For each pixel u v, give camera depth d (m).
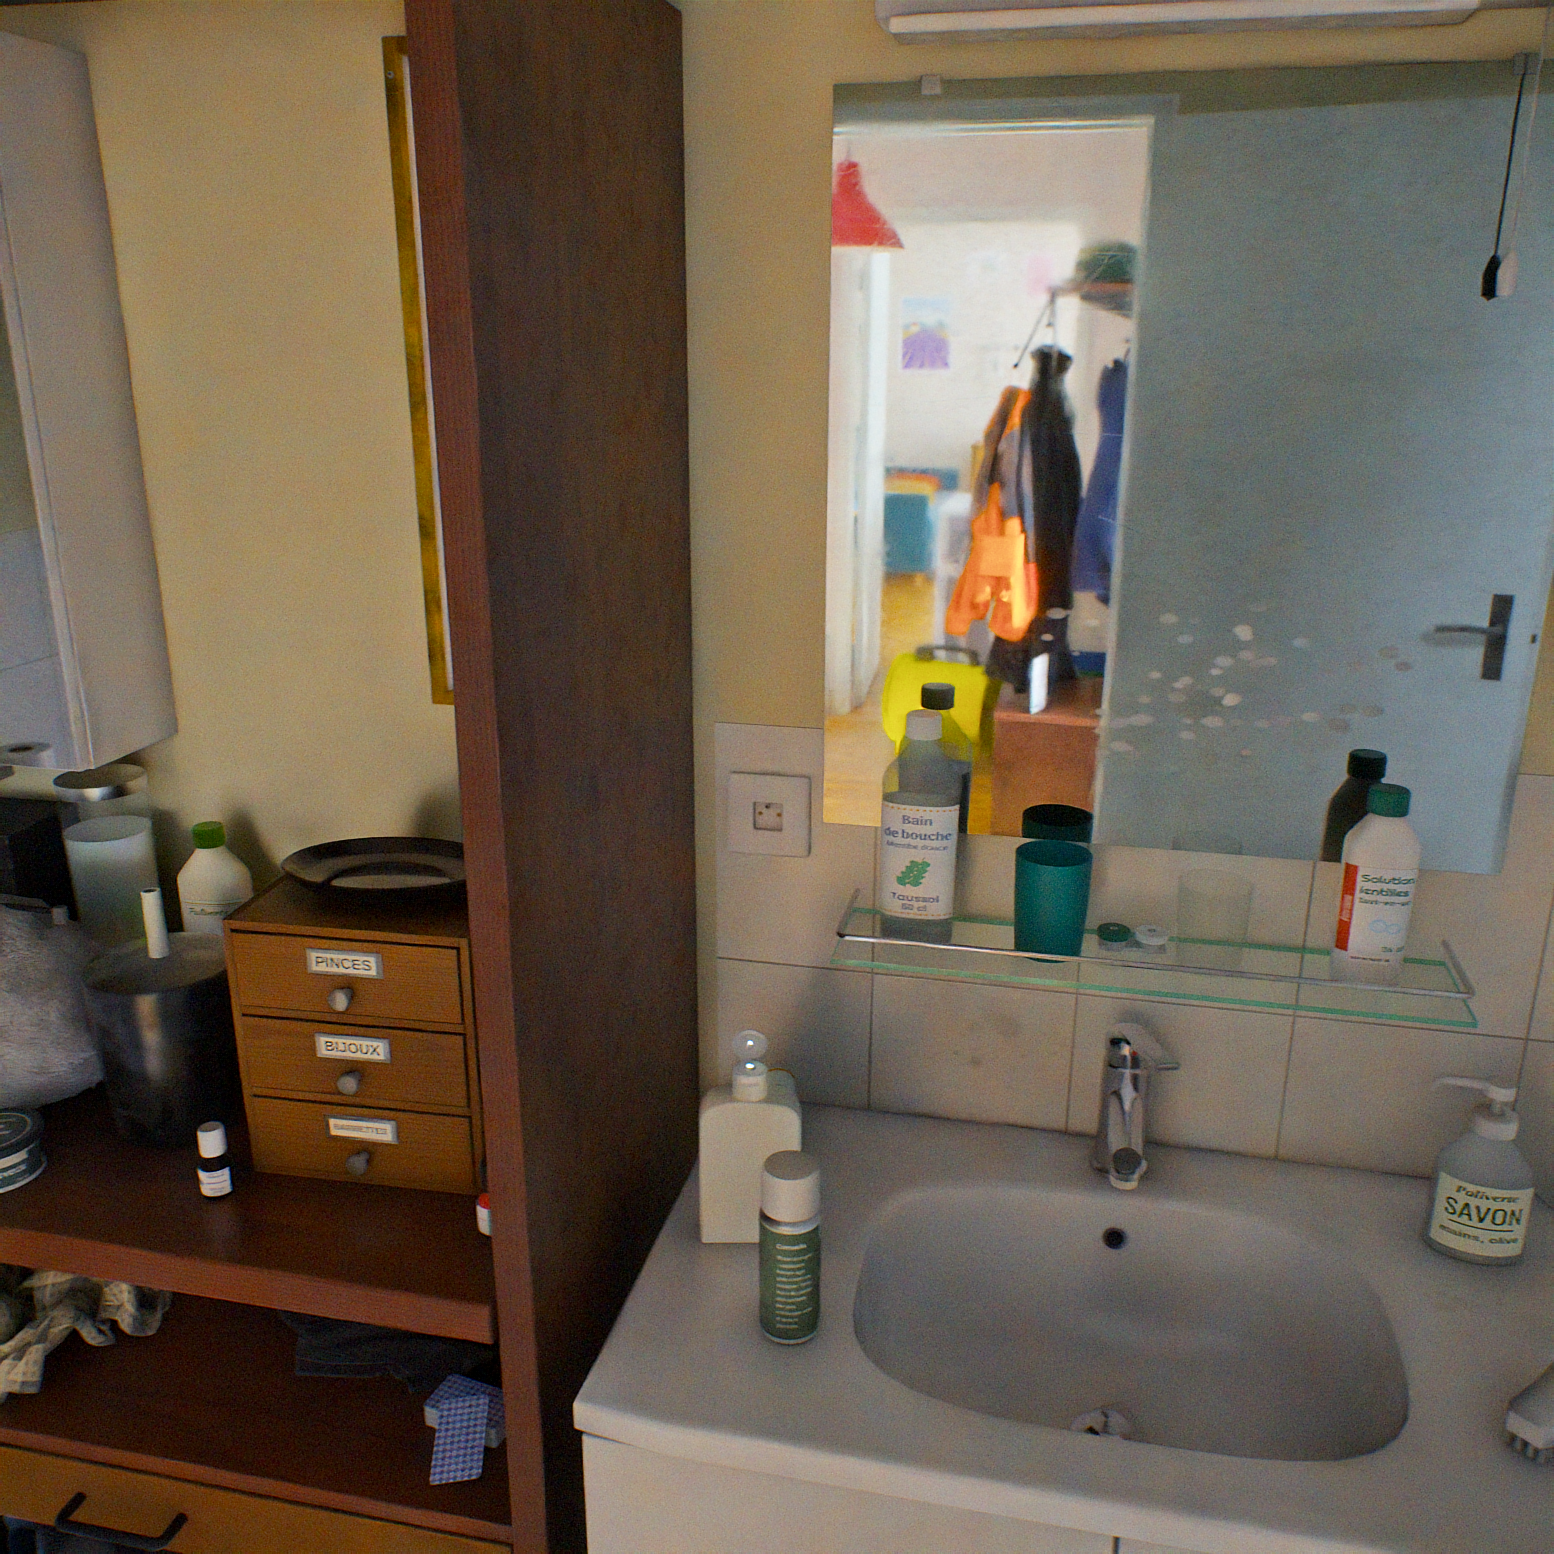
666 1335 1.097
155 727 1.434
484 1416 1.185
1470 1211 1.172
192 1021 1.184
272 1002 1.129
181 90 1.265
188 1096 1.202
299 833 1.480
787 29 1.138
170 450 1.377
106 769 1.443
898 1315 1.271
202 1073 1.204
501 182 0.836
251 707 1.446
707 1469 1.024
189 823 1.508
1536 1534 0.918
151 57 1.262
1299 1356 1.230
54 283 1.253
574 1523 1.157
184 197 1.295
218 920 1.424
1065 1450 0.985
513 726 0.913
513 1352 1.043
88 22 1.265
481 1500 1.128
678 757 1.295
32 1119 1.190
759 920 1.390
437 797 1.430
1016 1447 0.988
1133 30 1.033
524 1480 1.080
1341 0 0.975
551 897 1.002
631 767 1.161
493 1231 1.012
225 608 1.418
